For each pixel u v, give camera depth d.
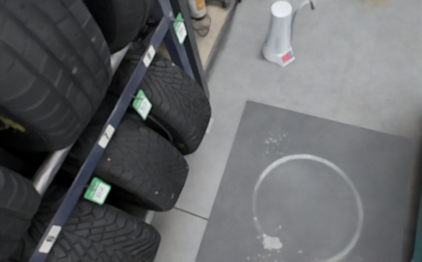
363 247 1.324
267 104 1.624
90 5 0.598
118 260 0.895
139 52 0.994
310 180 1.447
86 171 0.750
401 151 1.469
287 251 1.339
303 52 1.732
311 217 1.384
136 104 0.837
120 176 0.904
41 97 0.428
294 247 1.343
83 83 0.494
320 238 1.349
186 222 1.423
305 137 1.531
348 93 1.612
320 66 1.688
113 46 0.702
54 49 0.425
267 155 1.510
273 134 1.550
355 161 1.466
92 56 0.495
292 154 1.502
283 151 1.512
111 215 0.880
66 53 0.443
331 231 1.356
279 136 1.544
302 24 1.807
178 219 1.431
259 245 1.356
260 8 1.879
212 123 1.605
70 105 0.489
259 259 1.335
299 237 1.356
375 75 1.640
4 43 0.374
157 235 1.045
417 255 1.137
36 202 0.517
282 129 1.557
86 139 0.884
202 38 1.554
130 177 0.919
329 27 1.783
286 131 1.551
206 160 1.530
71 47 0.453
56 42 0.425
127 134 0.928
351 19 1.792
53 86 0.442
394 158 1.458
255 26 1.829
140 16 0.628
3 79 0.382
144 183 0.944
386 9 1.798
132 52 0.988
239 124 1.586
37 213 0.813
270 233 1.371
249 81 1.687
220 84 1.694
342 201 1.401
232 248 1.360
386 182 1.419
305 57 1.718
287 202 1.417
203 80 1.481
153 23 1.597
